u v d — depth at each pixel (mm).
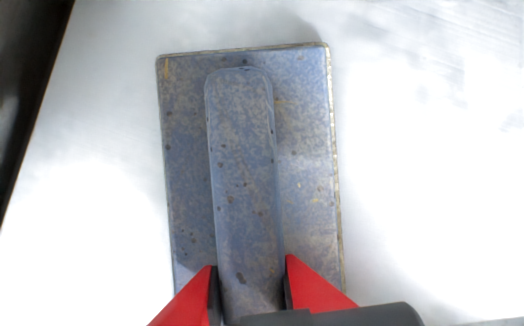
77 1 243
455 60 238
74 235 250
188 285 204
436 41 238
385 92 240
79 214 249
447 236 243
